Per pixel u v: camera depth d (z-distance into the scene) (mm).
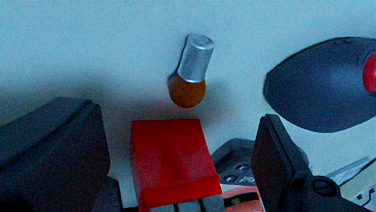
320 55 161
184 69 108
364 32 188
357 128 384
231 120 192
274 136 92
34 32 73
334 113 184
